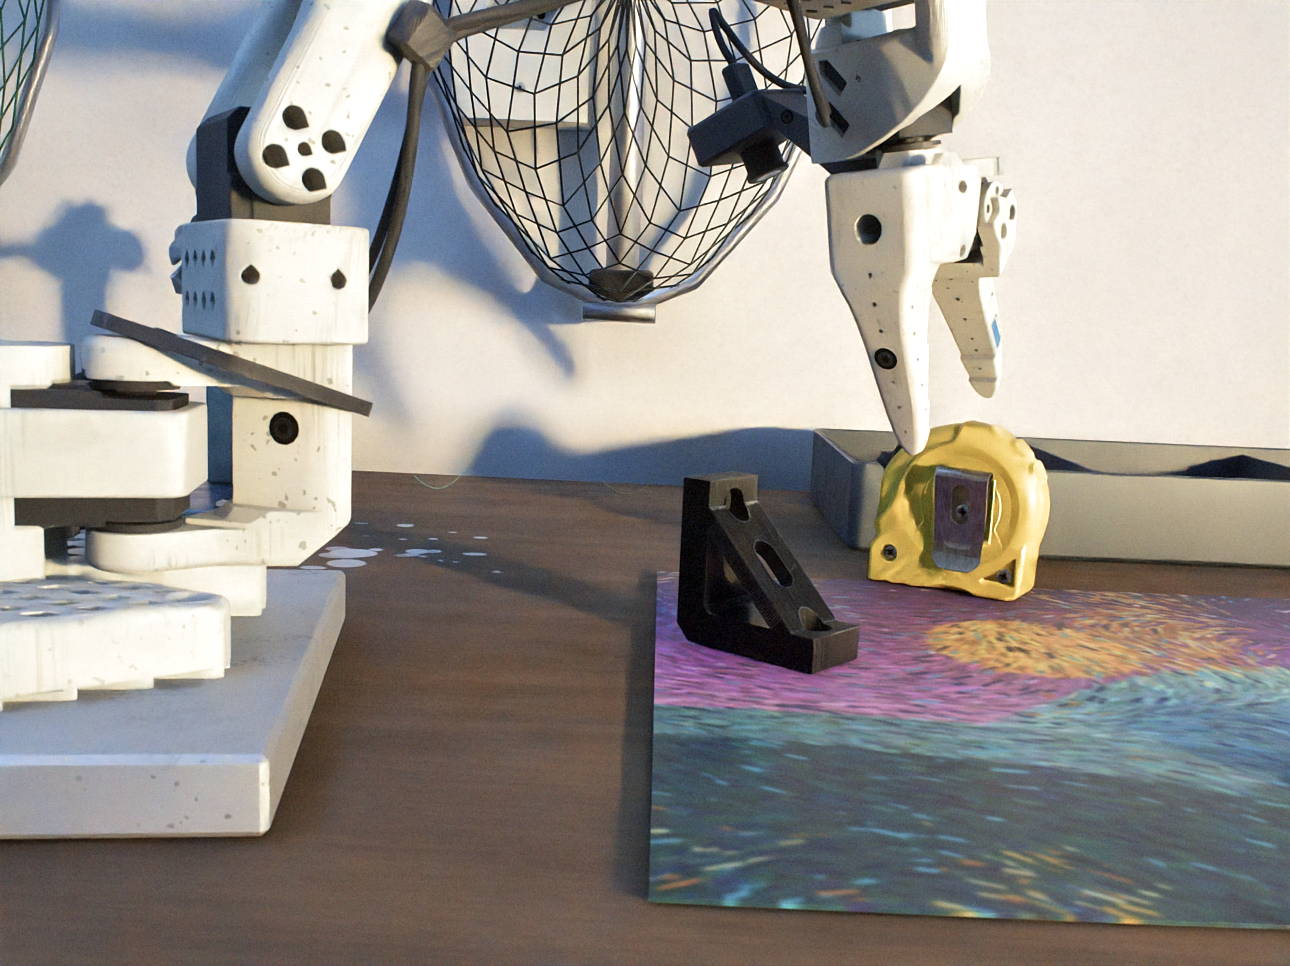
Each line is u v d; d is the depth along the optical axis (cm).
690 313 73.4
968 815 26.1
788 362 73.7
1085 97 71.3
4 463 27.8
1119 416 73.9
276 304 28.9
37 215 73.2
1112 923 22.0
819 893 22.3
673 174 72.3
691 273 66.6
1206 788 28.2
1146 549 54.8
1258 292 72.7
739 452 74.5
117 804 23.2
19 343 29.2
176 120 72.3
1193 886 23.2
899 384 42.5
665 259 73.0
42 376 28.8
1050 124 71.5
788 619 36.4
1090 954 20.9
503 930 20.8
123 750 23.4
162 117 72.3
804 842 24.5
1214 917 22.0
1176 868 24.0
